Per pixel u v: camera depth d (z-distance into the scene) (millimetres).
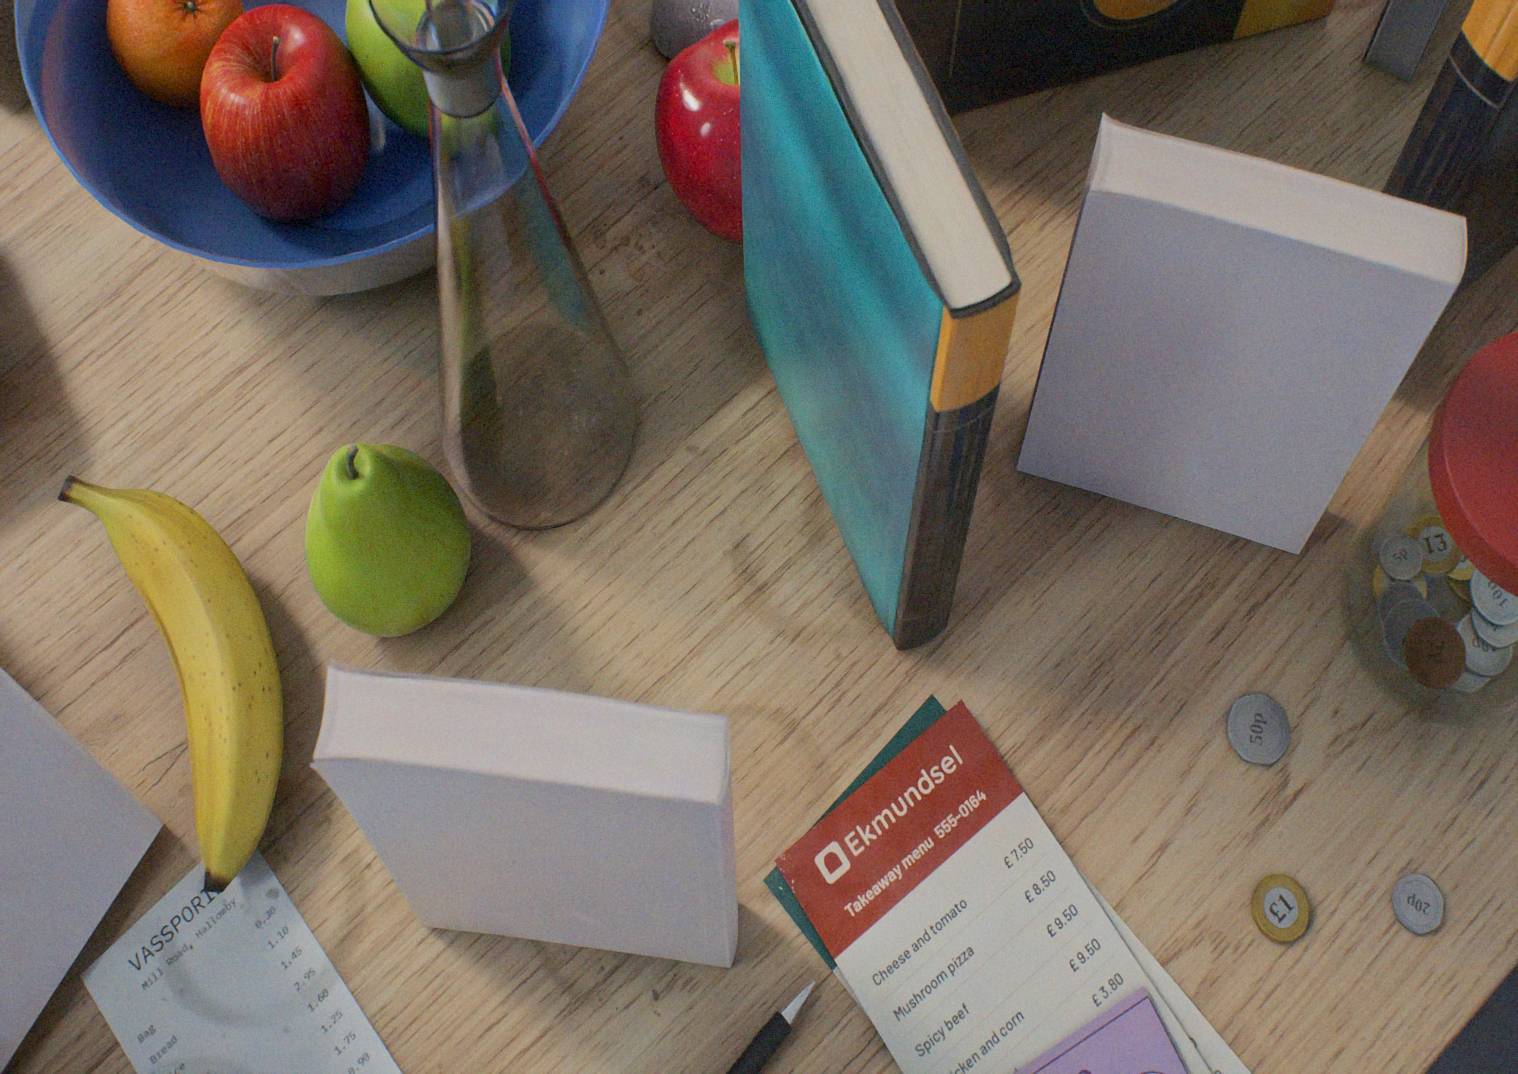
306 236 796
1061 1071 667
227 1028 681
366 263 710
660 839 553
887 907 693
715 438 771
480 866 609
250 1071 675
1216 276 611
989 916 690
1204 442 699
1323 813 707
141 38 769
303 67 752
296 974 688
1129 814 708
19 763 642
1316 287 599
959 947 686
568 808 538
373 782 540
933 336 539
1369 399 641
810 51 558
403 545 681
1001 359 554
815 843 703
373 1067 675
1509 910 692
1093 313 650
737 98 744
